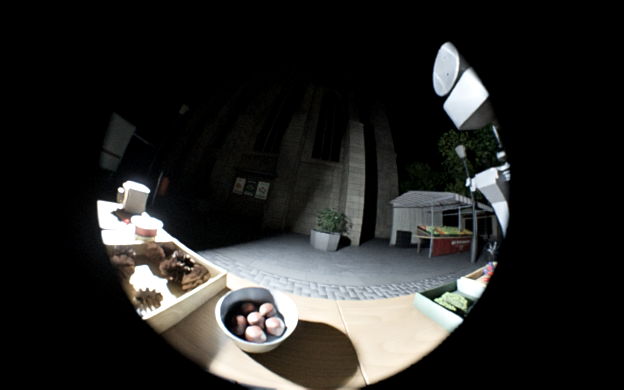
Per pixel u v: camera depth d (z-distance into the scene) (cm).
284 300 14.0
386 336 7.8
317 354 6.5
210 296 11.6
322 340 8.8
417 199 450.9
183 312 6.1
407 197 457.8
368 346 6.9
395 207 508.2
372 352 5.7
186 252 17.4
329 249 315.0
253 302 13.6
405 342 5.5
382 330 9.2
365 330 10.0
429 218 494.8
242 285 18.3
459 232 247.8
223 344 5.2
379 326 10.2
